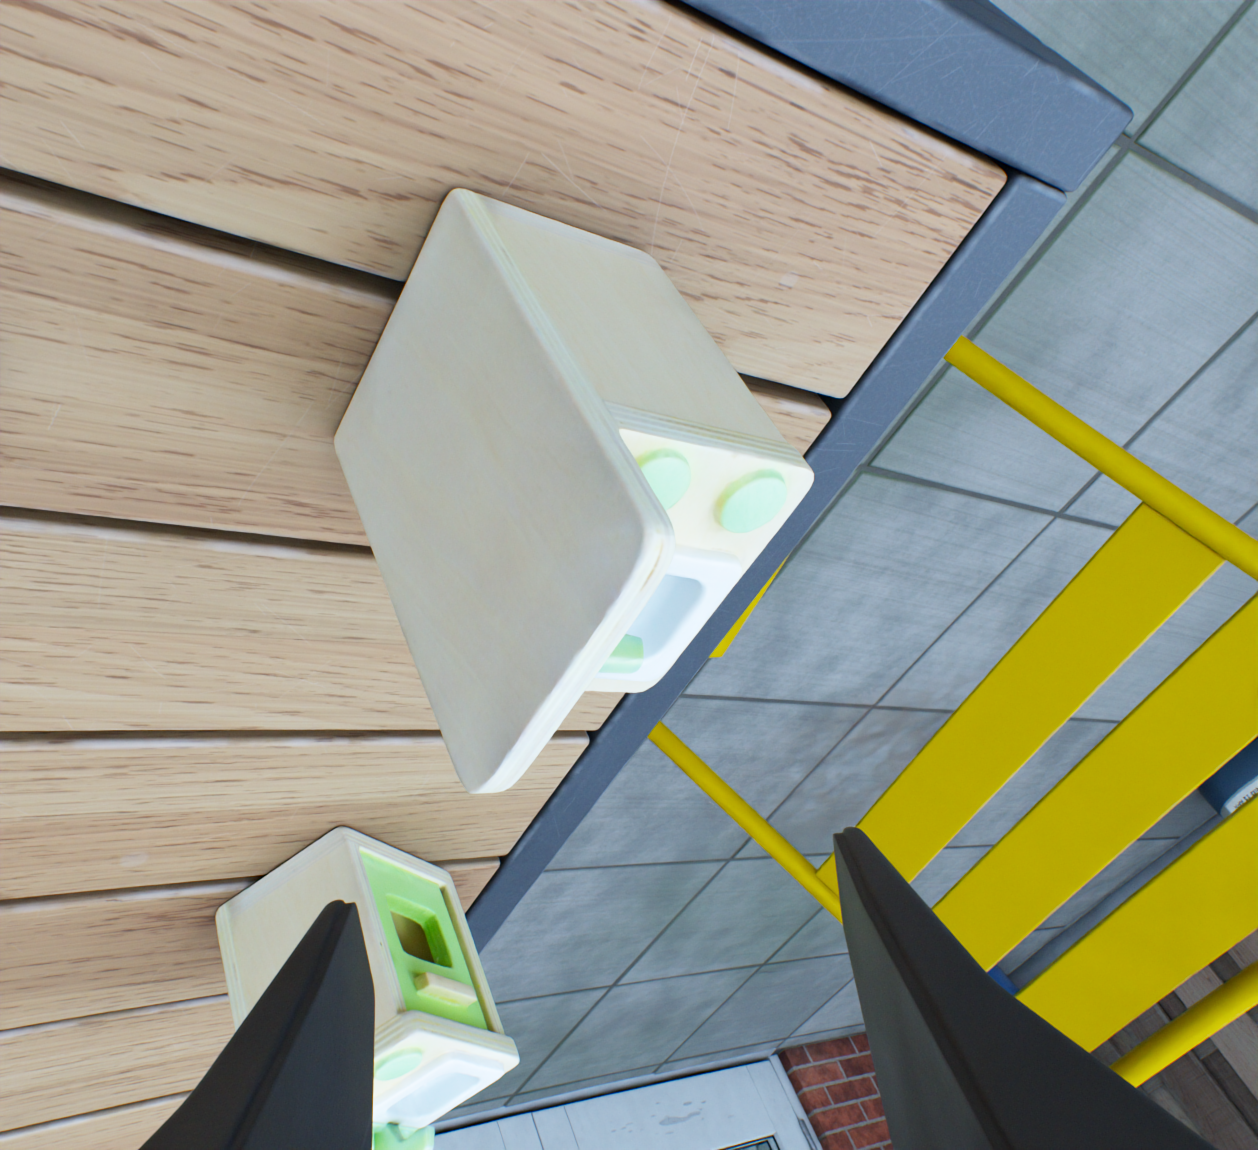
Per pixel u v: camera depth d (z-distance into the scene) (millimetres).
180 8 248
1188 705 724
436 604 283
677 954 2823
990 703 799
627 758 544
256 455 335
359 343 321
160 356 301
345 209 292
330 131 277
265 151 275
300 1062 103
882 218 364
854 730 2327
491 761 258
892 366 416
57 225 269
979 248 390
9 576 334
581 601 237
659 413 263
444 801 508
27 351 287
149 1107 604
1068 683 763
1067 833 796
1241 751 3275
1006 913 843
